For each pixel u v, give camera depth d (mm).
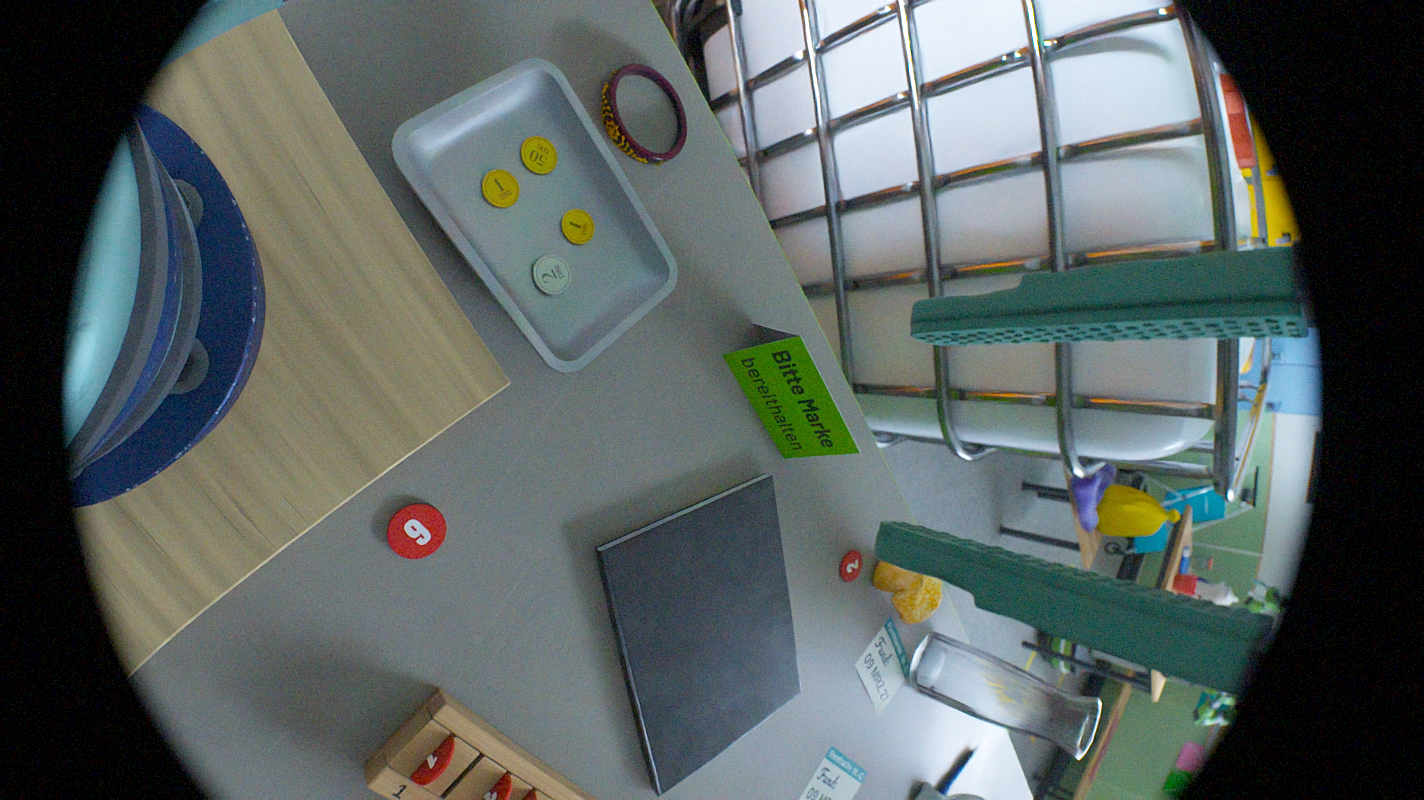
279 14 250
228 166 234
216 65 224
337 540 291
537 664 366
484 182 320
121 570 214
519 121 332
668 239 407
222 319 206
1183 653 90
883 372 1104
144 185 118
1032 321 131
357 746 298
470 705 339
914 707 668
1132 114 677
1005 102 796
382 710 307
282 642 275
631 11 375
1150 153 666
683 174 411
